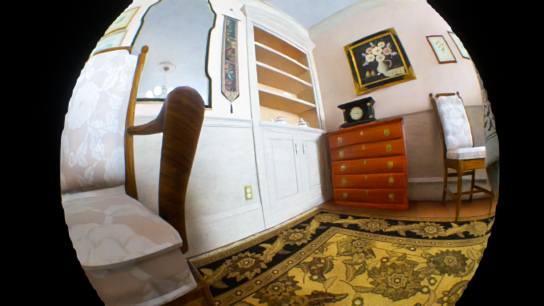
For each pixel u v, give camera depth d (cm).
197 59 86.4
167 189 14.8
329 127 192.7
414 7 62.8
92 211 6.4
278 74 150.2
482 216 37.2
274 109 179.2
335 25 154.9
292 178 146.3
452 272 26.1
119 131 27.6
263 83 166.3
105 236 5.1
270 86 175.8
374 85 136.9
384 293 37.5
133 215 8.8
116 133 26.4
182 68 80.0
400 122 104.6
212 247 90.1
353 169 142.6
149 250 6.5
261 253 82.4
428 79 93.6
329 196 188.2
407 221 85.0
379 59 126.9
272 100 154.6
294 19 158.5
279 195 134.5
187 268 8.3
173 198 15.6
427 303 22.2
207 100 93.1
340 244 80.4
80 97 13.7
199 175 90.5
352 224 103.7
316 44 184.5
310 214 140.6
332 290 47.2
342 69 164.9
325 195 181.9
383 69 126.9
